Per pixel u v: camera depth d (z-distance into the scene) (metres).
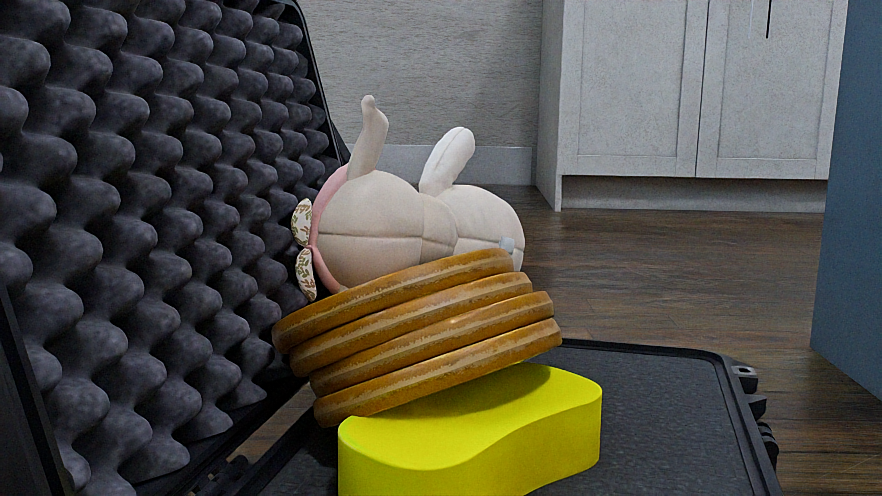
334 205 0.626
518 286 0.517
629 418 0.593
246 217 0.593
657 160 2.298
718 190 2.393
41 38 0.419
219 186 0.566
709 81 2.252
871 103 0.989
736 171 2.301
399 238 0.640
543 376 0.547
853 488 0.742
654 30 2.235
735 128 2.284
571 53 2.243
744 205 2.401
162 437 0.452
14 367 0.352
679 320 1.266
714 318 1.281
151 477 0.437
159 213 0.492
